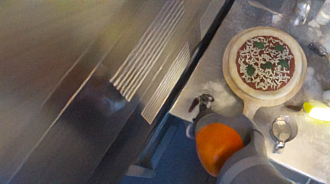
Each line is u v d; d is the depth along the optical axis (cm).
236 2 144.5
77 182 78.3
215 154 85.2
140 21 68.9
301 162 125.7
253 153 79.2
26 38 40.5
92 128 71.5
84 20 49.9
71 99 57.5
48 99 50.9
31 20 39.9
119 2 57.2
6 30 37.2
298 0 145.5
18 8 37.3
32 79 45.2
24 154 52.1
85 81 59.1
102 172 92.3
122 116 85.9
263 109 129.9
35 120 50.4
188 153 197.7
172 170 192.7
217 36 136.8
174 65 111.2
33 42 42.0
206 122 95.9
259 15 144.6
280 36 140.9
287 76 135.0
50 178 64.3
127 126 93.9
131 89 82.5
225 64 132.0
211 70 131.1
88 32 52.5
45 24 42.5
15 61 40.7
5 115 43.7
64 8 44.4
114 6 56.2
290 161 124.9
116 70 69.0
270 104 130.0
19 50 40.4
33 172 57.2
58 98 53.4
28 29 40.1
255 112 127.8
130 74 76.4
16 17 37.6
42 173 60.4
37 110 49.7
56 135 58.4
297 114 132.1
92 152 78.1
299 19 148.2
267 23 144.0
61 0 43.1
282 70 135.8
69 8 45.4
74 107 59.7
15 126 46.7
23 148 51.0
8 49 38.7
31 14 39.5
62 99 54.6
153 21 75.3
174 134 186.8
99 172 89.9
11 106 43.9
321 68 141.8
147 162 176.5
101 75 63.7
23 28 39.3
